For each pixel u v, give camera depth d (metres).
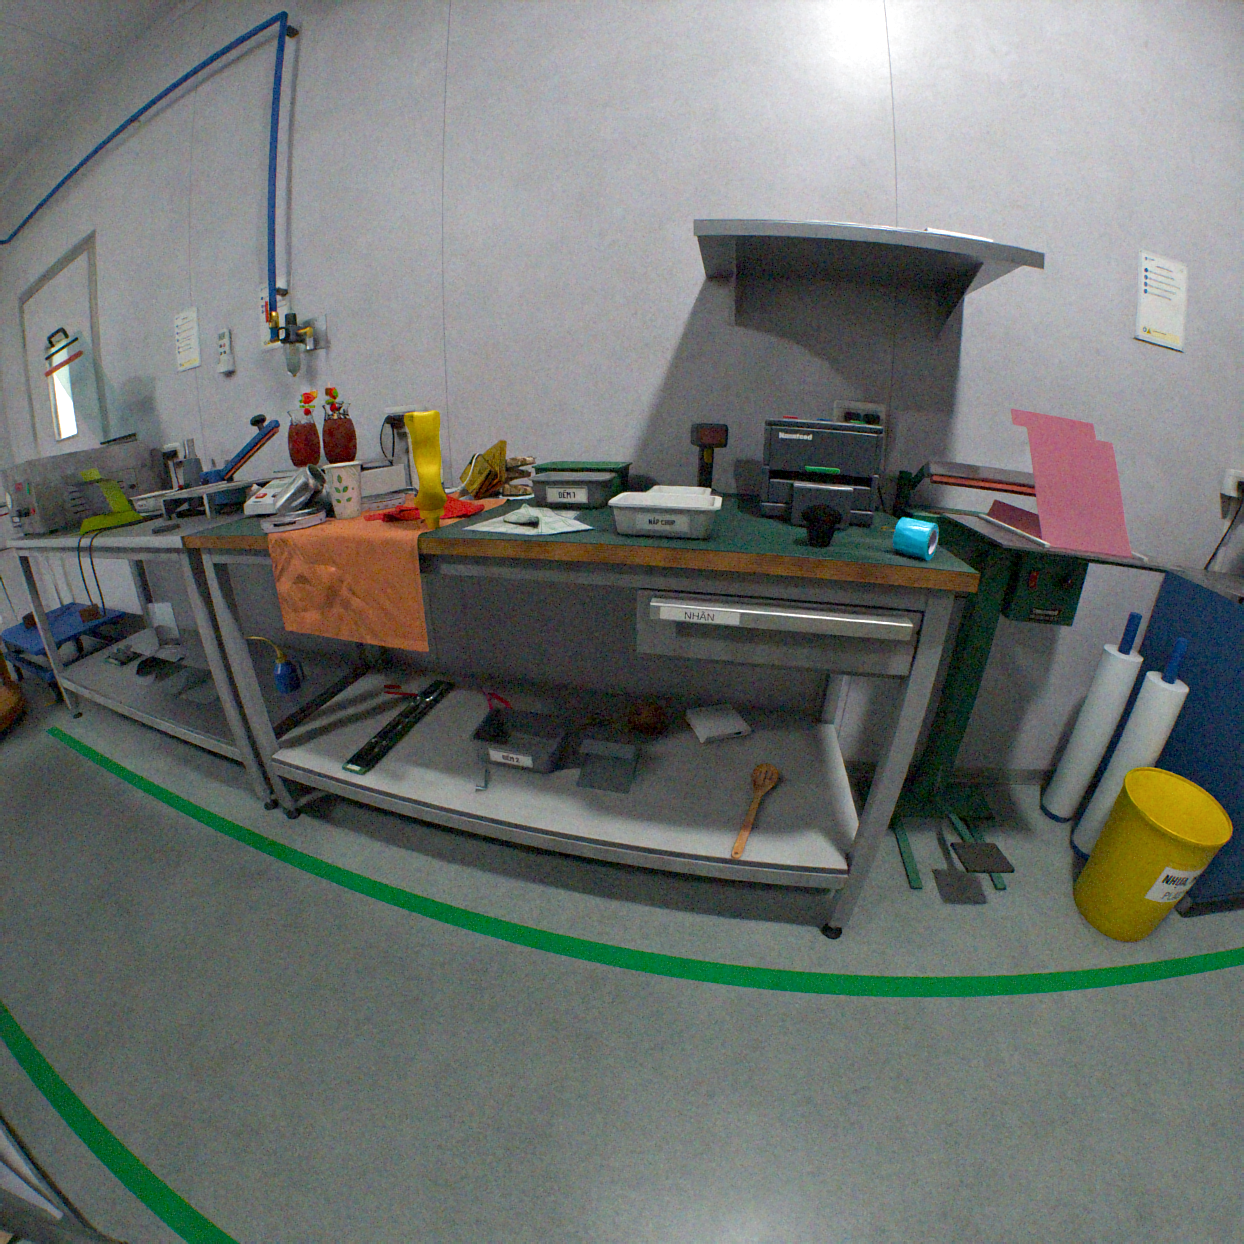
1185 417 0.830
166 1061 0.554
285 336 1.213
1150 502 0.933
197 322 1.356
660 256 1.042
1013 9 0.576
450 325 1.207
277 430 1.270
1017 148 0.733
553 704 1.405
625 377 1.169
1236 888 0.655
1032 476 0.879
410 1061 0.670
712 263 0.934
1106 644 1.009
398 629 0.826
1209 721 0.768
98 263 1.355
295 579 0.848
